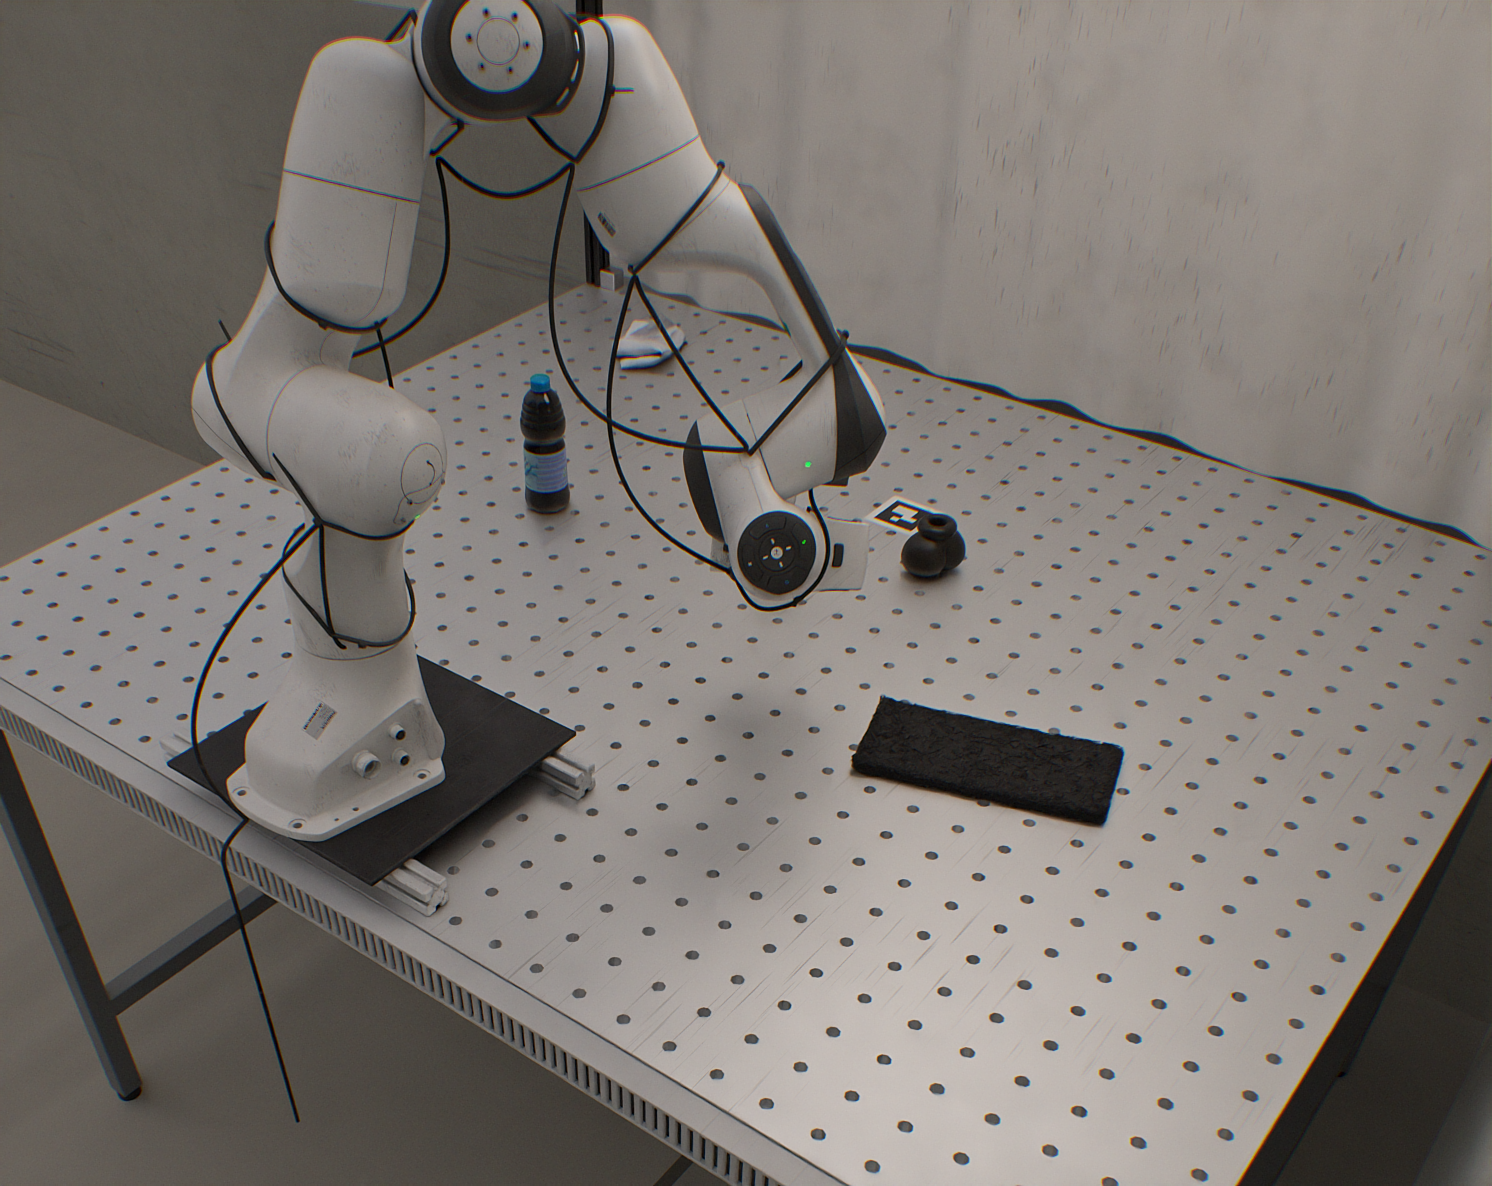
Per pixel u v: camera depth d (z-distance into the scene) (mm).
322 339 1220
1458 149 1589
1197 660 1628
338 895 1386
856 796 1472
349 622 1320
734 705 1587
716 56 2091
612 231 1192
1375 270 1710
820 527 1399
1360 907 1344
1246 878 1379
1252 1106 1182
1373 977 2201
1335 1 1567
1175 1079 1204
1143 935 1323
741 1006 1270
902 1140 1164
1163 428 2010
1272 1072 1207
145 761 1533
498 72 1056
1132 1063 1216
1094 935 1324
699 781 1494
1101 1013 1257
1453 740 1519
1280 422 1877
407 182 1142
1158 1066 1214
